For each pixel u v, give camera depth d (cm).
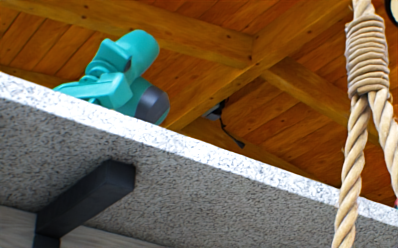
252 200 101.0
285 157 454.9
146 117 153.5
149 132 86.3
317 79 376.5
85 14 295.1
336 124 416.4
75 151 87.2
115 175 88.4
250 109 413.6
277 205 102.6
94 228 111.4
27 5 280.6
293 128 425.3
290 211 104.7
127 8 310.4
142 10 315.5
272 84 363.8
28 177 94.2
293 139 435.7
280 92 396.0
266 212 105.1
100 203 93.3
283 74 360.9
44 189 97.9
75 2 293.7
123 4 309.7
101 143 85.2
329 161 452.8
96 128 81.8
